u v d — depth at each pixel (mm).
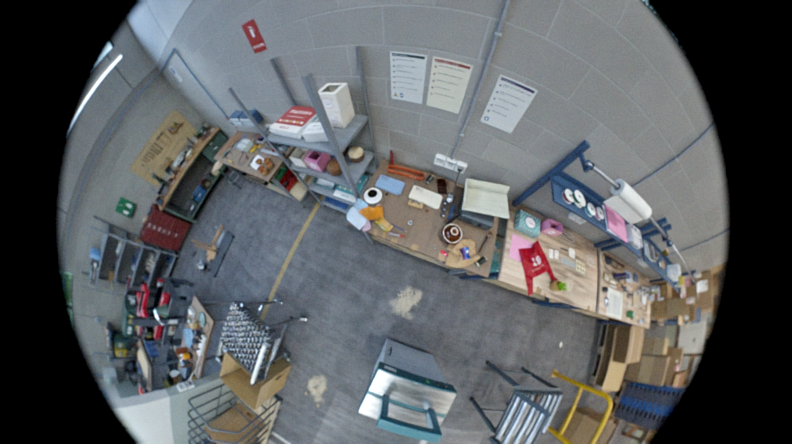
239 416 911
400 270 1933
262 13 429
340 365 1516
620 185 433
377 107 1004
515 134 765
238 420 850
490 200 1062
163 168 1514
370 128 1159
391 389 813
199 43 514
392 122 1086
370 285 1875
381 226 1205
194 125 1840
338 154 924
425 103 855
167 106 1146
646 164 322
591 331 1371
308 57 738
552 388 803
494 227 1213
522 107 610
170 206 1854
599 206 690
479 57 507
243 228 2191
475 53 499
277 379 1204
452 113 845
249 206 2343
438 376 1014
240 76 935
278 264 1974
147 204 1341
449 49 528
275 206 2316
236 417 871
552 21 223
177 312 1169
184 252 2031
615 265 940
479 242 1173
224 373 969
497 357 1472
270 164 1481
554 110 526
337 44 637
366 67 746
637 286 791
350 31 557
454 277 1878
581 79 332
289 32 573
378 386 823
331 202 2151
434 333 1646
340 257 2005
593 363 1141
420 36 514
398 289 1851
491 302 1737
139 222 1211
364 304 1793
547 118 581
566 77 371
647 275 778
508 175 1057
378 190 1339
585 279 942
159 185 1523
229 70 864
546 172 853
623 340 857
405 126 1079
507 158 938
